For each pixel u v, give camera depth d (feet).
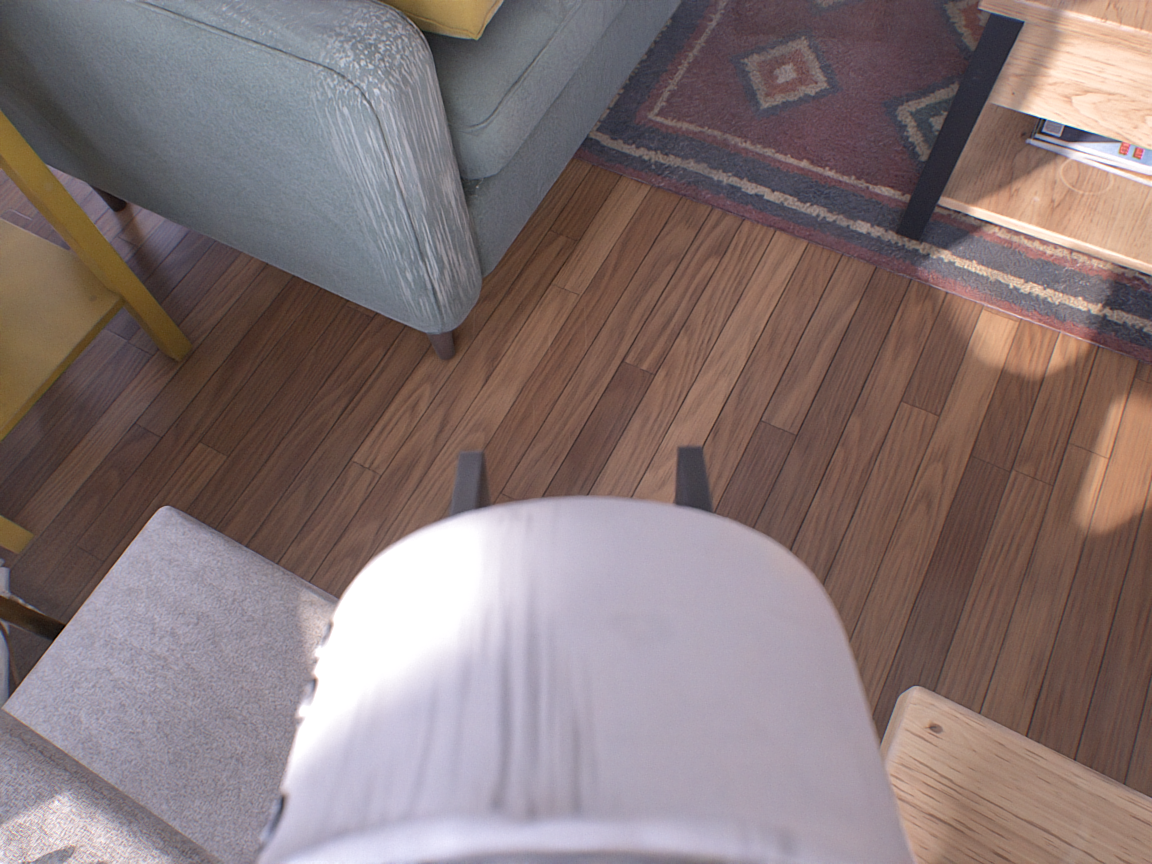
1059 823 1.154
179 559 2.506
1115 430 4.017
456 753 0.284
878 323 4.364
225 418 4.358
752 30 5.365
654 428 4.176
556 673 0.302
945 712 1.227
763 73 5.190
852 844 0.267
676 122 5.054
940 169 4.113
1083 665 3.554
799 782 0.282
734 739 0.287
